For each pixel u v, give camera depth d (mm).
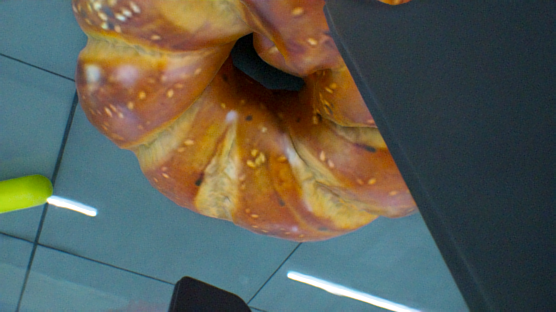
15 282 264
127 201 214
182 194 141
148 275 248
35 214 225
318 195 137
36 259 248
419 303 243
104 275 252
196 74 122
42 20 161
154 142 136
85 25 120
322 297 247
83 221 225
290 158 133
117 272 249
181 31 109
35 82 177
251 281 244
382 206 133
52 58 170
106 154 197
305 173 134
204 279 246
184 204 148
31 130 192
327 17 67
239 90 137
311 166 133
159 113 126
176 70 119
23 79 177
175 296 91
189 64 120
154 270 245
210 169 135
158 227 223
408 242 215
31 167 206
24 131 193
